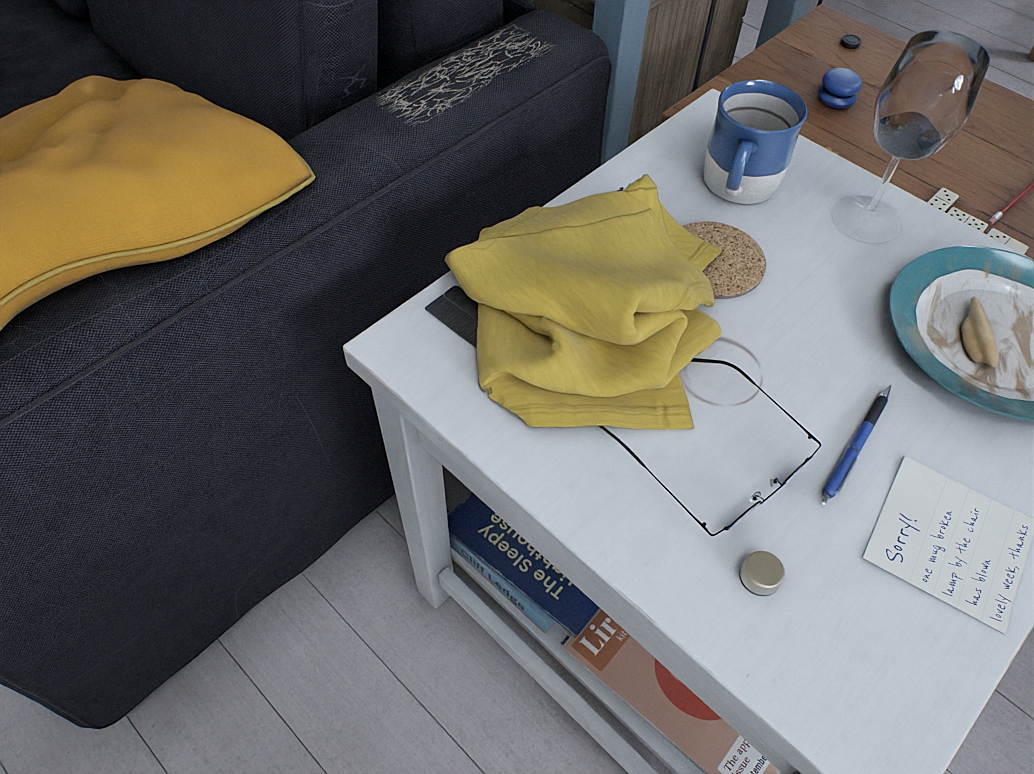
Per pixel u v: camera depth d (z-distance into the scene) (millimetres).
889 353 720
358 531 1239
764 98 809
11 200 628
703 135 894
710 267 769
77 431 687
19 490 678
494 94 872
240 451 869
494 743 1066
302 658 1126
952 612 582
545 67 909
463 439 658
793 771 623
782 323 738
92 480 734
